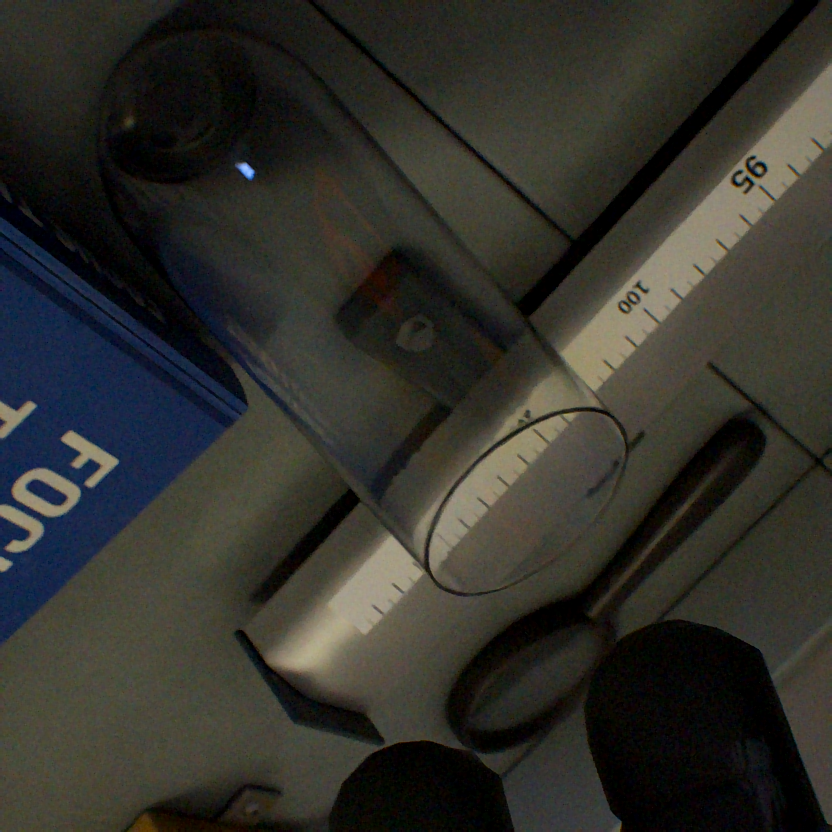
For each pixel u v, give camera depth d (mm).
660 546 668
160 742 589
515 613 670
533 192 496
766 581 724
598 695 114
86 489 431
